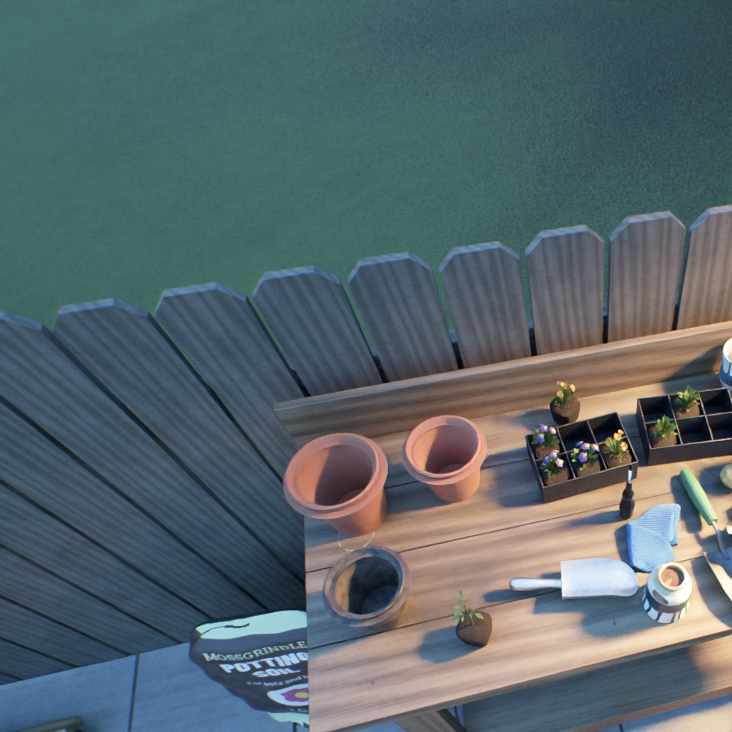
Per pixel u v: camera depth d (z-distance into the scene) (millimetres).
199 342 1003
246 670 1462
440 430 1087
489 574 1052
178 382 1058
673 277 1142
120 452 1158
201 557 1521
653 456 1140
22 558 1345
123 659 1858
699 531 1100
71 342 945
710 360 1246
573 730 1596
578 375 1184
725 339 1204
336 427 1135
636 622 1016
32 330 913
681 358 1218
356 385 1168
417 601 1026
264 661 1450
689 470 1163
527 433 1198
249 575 1635
